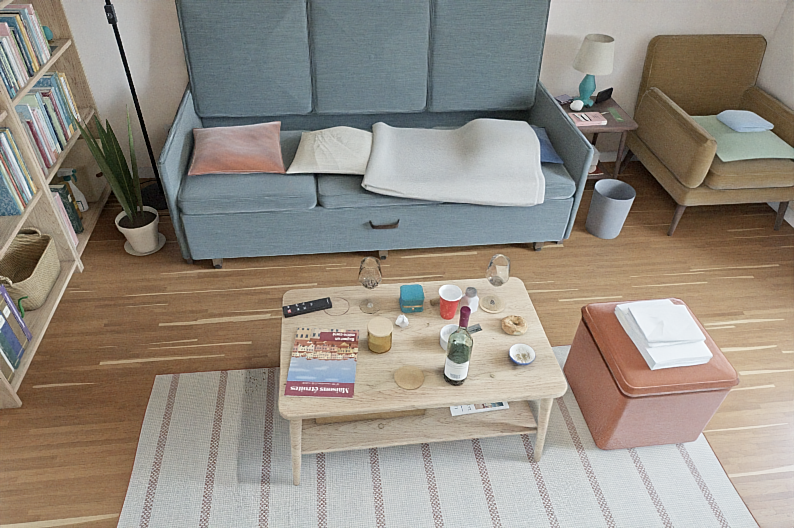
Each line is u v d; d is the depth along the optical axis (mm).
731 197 2947
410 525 1839
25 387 2207
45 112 2519
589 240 3053
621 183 3037
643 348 1889
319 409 1671
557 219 2807
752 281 2837
